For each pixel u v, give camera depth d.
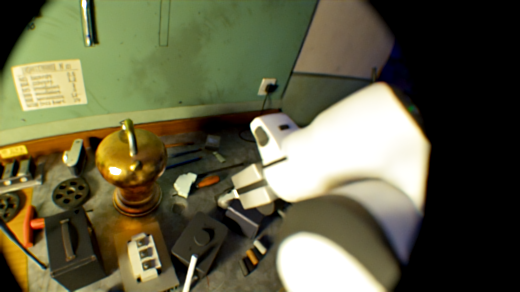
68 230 0.398
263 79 0.938
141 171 0.459
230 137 0.973
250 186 0.322
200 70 0.771
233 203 0.584
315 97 1.271
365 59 1.246
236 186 0.358
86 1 0.454
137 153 0.466
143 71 0.676
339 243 0.113
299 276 0.131
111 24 0.537
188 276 0.448
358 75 1.336
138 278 0.417
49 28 0.463
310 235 0.128
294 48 0.899
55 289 0.402
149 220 0.584
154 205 0.611
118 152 0.458
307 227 0.132
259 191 0.307
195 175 0.706
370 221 0.113
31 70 0.505
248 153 0.903
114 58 0.605
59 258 0.360
